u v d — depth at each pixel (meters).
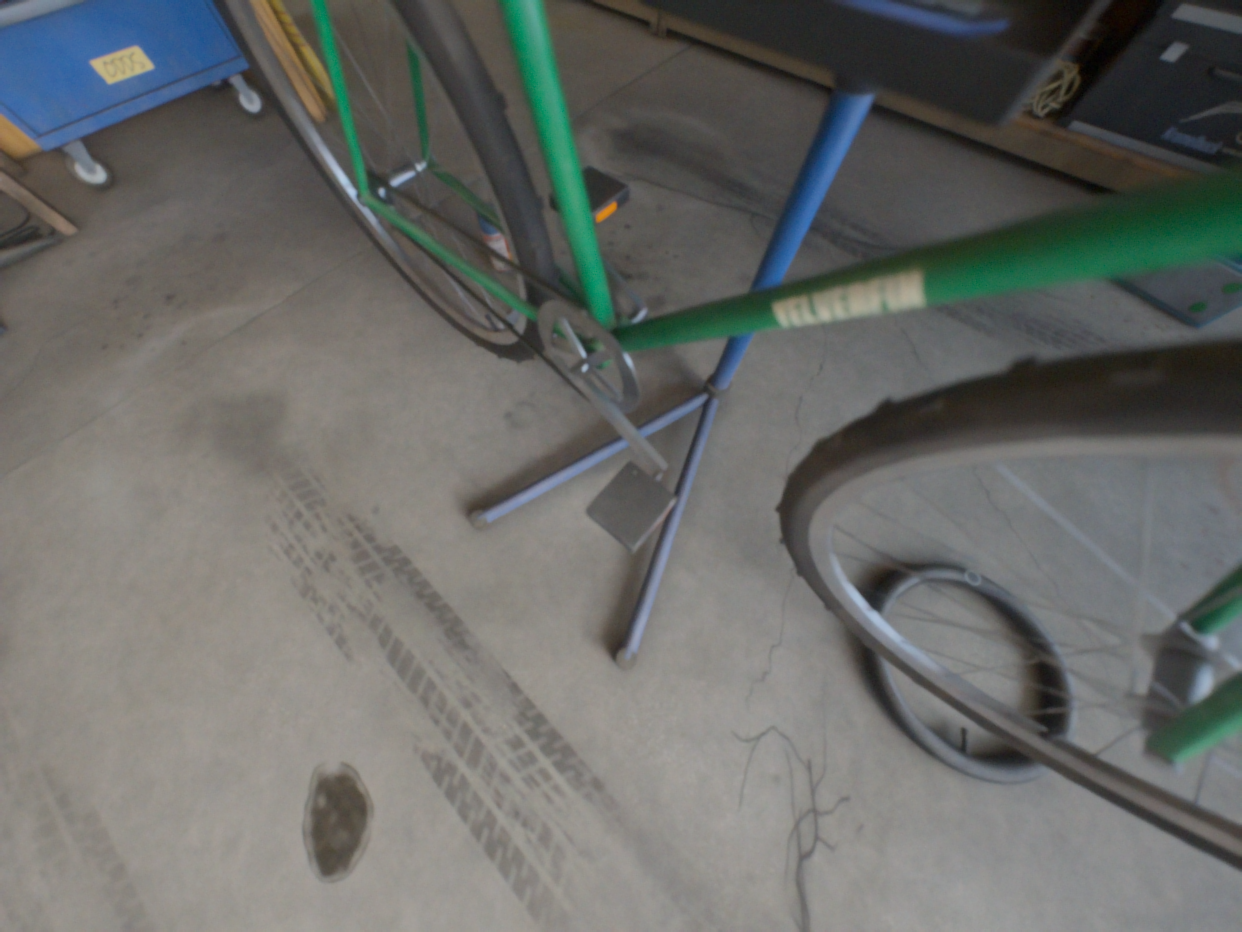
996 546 0.778
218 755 0.645
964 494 0.823
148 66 1.170
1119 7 1.250
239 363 0.977
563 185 0.342
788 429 0.889
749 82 1.521
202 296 1.072
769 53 1.479
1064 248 0.167
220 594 0.750
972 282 0.196
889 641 0.557
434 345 0.996
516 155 0.376
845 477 0.361
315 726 0.661
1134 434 0.196
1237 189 0.134
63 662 0.703
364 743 0.651
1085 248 0.163
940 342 0.989
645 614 0.696
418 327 1.021
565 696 0.677
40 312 1.052
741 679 0.685
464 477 0.846
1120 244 0.156
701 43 1.656
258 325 1.028
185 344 1.003
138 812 0.616
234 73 1.303
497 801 0.618
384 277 1.097
